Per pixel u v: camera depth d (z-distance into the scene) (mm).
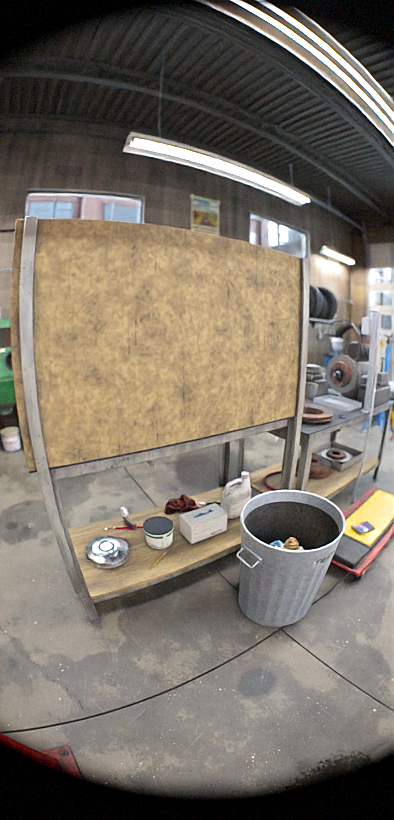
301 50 751
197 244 1000
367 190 4557
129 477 2633
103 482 2509
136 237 873
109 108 2513
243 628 1127
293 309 1338
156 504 2230
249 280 1163
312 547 1331
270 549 999
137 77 1927
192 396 1130
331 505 1245
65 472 934
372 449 3207
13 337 736
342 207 5830
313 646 972
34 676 704
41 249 717
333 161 3836
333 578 1404
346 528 1681
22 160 2440
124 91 2215
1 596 1095
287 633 1073
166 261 953
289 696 726
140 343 972
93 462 987
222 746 519
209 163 2366
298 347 1408
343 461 2389
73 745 439
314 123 2801
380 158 3308
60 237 739
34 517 1874
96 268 830
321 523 1289
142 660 921
